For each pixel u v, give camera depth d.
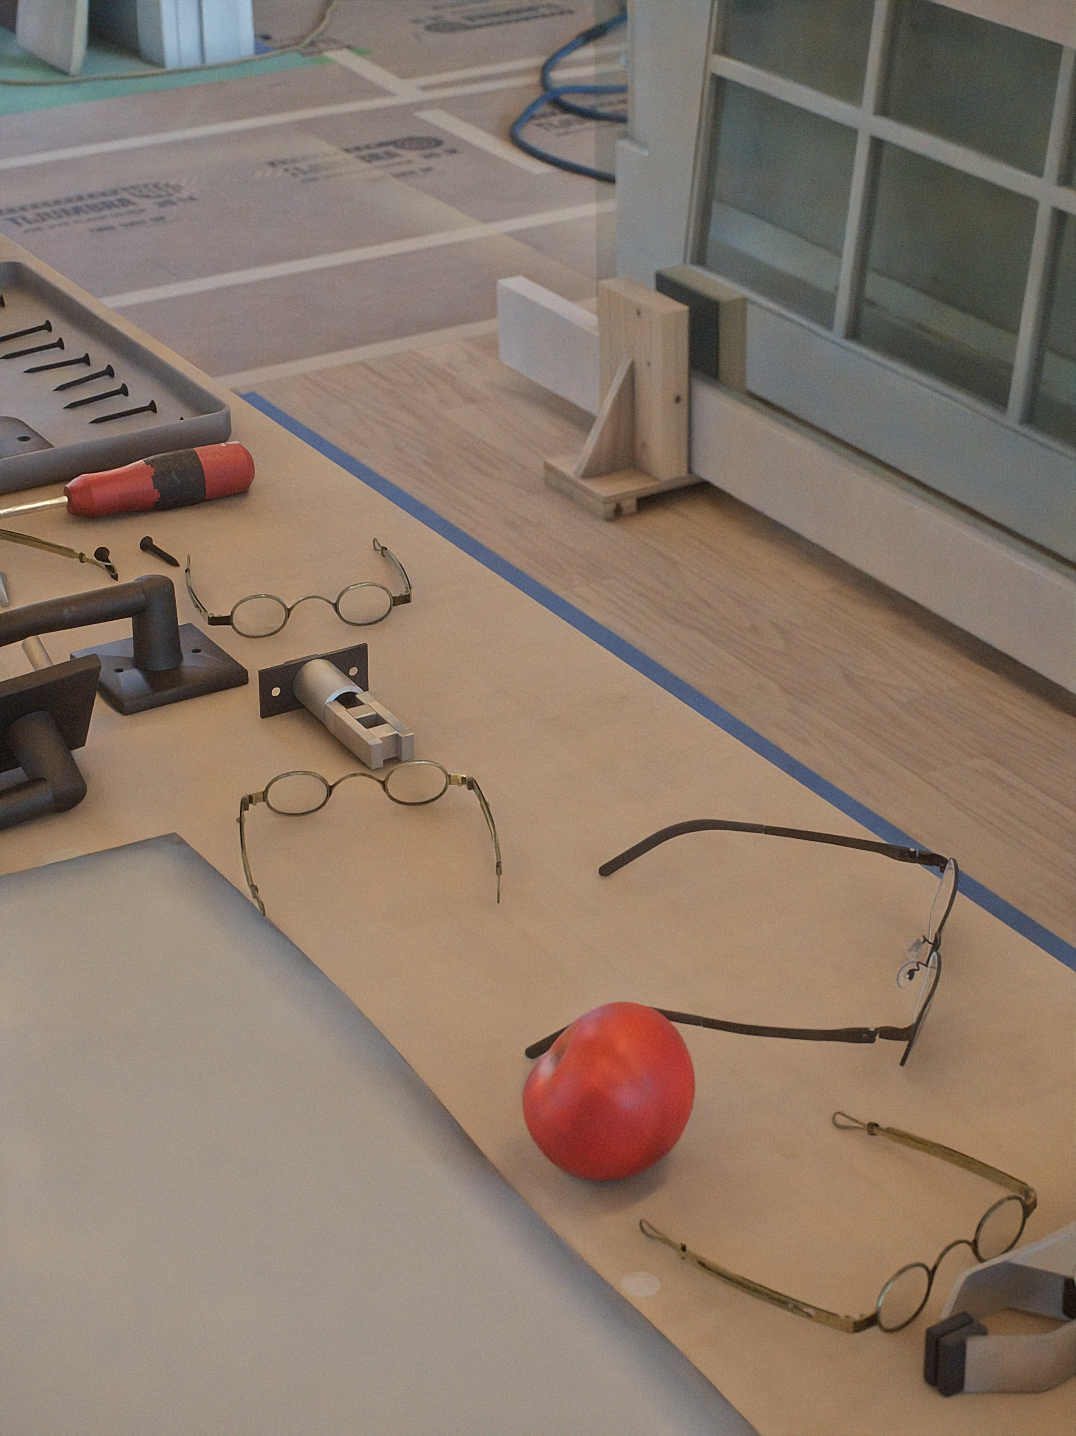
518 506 3.719
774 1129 1.160
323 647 1.544
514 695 1.492
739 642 3.368
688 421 3.687
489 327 4.291
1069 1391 1.021
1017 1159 1.140
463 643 1.545
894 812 3.017
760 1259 1.088
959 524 3.282
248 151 5.079
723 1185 1.128
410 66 5.541
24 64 5.594
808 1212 1.113
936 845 2.956
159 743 1.453
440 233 4.672
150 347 1.941
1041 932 2.808
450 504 3.728
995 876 2.901
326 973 1.265
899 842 2.962
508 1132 1.161
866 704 3.228
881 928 1.290
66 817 1.389
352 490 1.726
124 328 1.974
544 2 5.947
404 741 1.423
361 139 5.131
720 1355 1.041
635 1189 1.127
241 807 1.364
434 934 1.292
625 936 1.288
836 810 1.383
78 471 1.743
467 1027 1.227
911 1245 1.094
